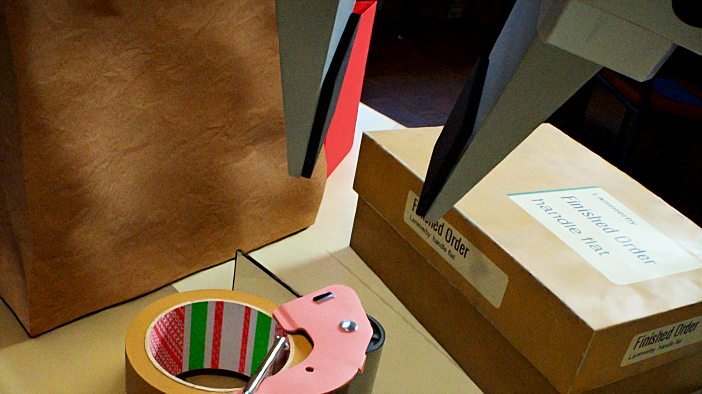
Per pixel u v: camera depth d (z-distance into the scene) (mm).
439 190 144
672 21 68
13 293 480
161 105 446
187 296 431
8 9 334
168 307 421
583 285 422
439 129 577
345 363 397
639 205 528
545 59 98
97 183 432
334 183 697
